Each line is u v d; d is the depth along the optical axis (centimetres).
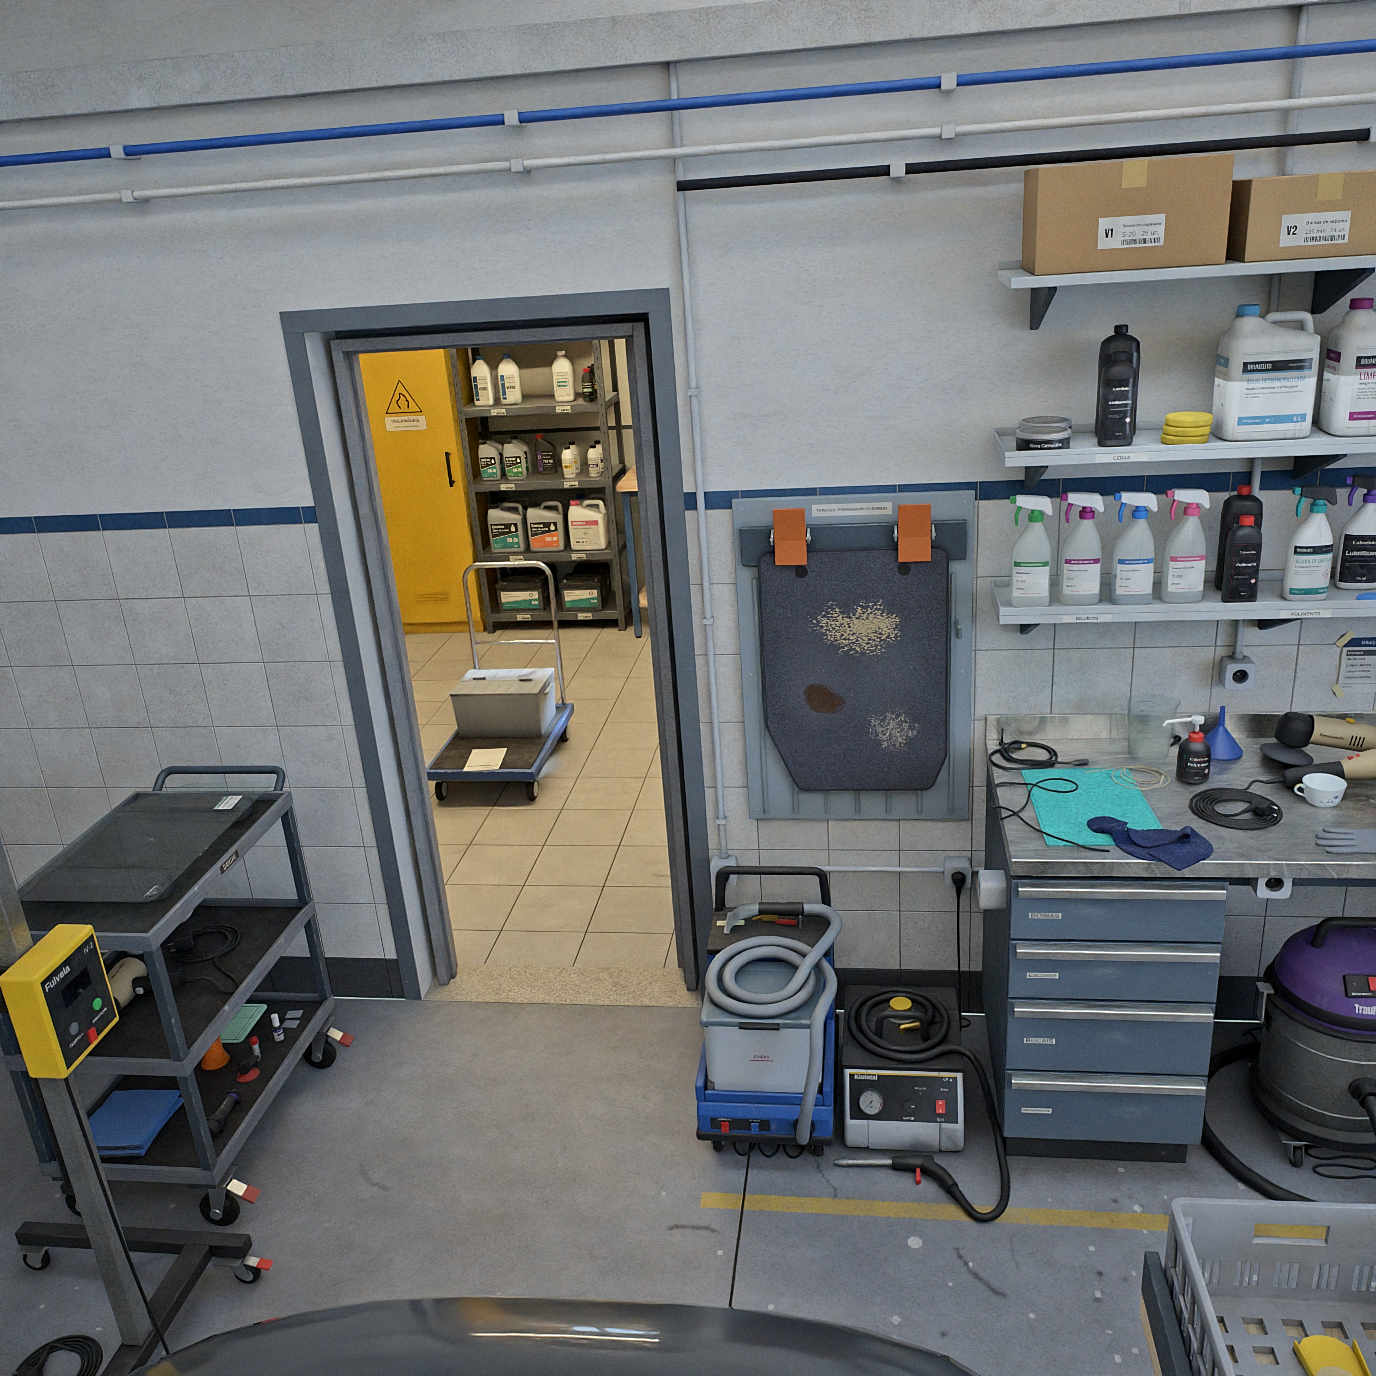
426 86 288.2
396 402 684.7
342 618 342.1
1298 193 245.5
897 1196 299.6
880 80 275.1
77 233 312.2
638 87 282.2
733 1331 145.9
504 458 694.8
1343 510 296.3
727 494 315.0
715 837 353.0
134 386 325.5
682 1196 304.3
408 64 281.3
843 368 299.5
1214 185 245.9
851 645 319.9
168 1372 150.9
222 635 349.8
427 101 289.4
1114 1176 300.9
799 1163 312.0
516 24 280.7
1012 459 271.7
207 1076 328.8
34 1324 281.2
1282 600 285.0
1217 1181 297.2
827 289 293.1
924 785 332.1
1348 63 262.0
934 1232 288.5
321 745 359.1
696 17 269.9
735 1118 305.3
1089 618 285.7
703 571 320.6
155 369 322.9
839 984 366.1
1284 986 293.4
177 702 360.1
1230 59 258.3
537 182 292.8
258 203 303.4
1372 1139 289.9
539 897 442.7
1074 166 248.0
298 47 283.1
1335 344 265.5
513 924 426.9
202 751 365.3
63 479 338.3
